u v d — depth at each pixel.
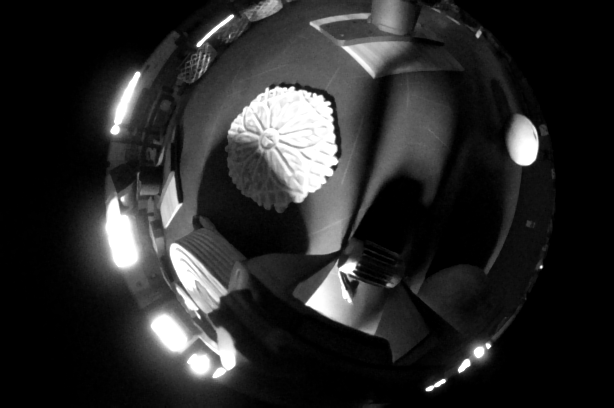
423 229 0.100
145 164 1.475
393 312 0.056
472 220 0.092
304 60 0.106
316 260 0.066
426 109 0.095
